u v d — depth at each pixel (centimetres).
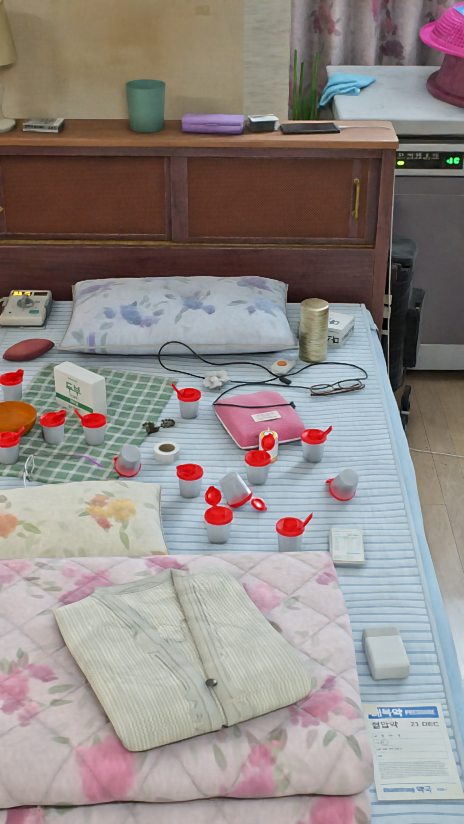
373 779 151.5
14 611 173.7
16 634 169.4
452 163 347.9
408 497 232.6
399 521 223.4
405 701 181.1
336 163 300.1
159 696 150.7
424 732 174.9
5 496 213.2
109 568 183.3
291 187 303.4
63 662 164.5
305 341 278.2
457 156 346.9
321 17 399.8
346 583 206.7
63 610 169.9
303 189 303.7
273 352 285.7
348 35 403.8
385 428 254.1
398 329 345.1
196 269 312.4
